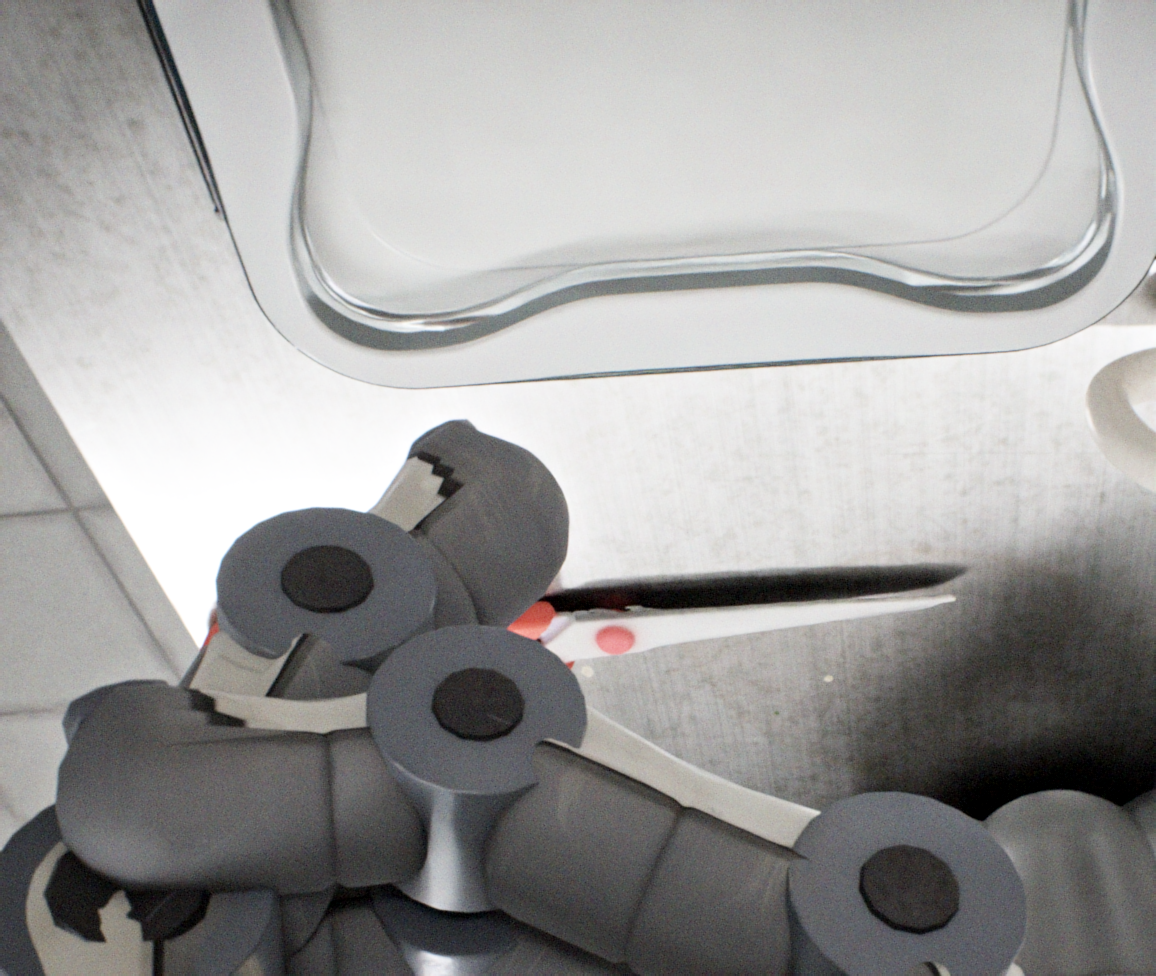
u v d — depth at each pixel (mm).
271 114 254
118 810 111
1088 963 455
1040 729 512
